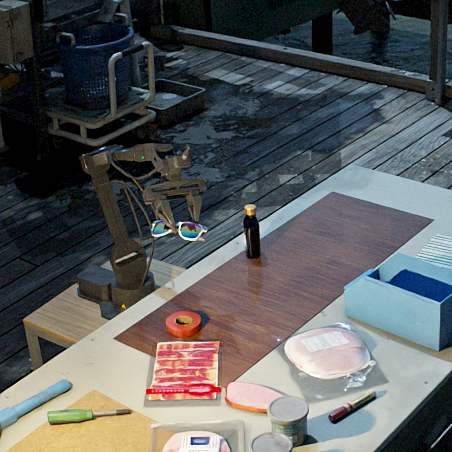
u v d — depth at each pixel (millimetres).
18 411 2030
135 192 5003
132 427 2045
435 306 2311
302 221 2913
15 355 3688
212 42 7068
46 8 5052
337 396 2190
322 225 2895
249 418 2104
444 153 5551
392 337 2405
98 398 2125
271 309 2489
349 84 6489
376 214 2968
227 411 2121
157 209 2346
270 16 8050
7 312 3954
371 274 2540
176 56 6942
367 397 2171
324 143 5624
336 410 2117
